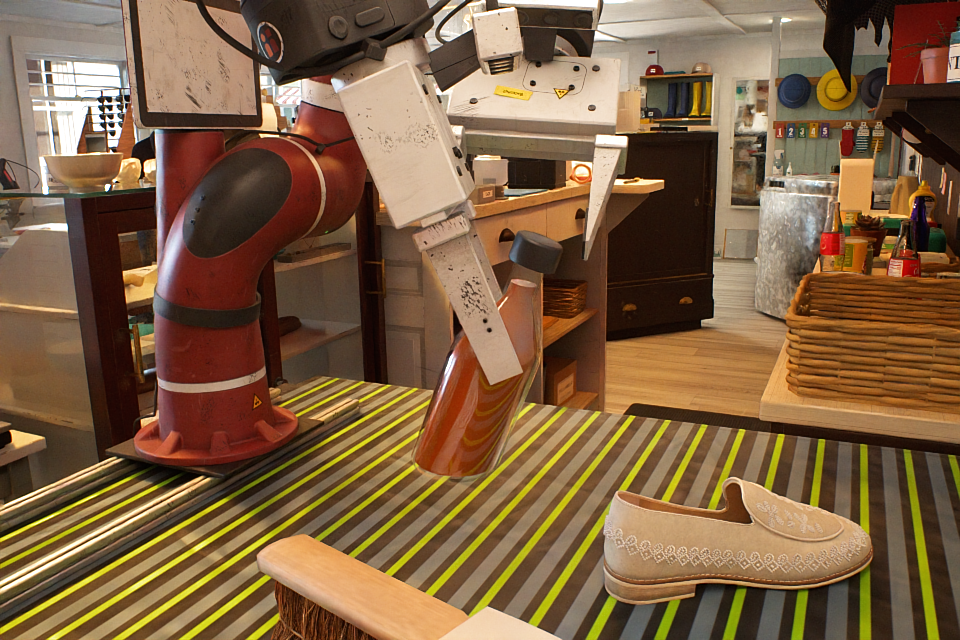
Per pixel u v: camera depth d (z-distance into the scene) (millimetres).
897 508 870
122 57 6622
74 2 5250
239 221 915
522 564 777
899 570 747
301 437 1097
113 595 733
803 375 1151
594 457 1032
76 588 745
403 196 433
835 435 1119
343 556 629
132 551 813
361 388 1337
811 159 6878
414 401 1266
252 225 925
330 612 590
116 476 993
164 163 948
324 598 579
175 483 976
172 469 1019
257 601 722
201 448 988
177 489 911
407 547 814
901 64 2021
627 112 5078
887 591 713
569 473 985
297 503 918
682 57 8195
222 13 981
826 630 660
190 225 916
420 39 466
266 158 936
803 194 5126
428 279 2258
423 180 431
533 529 846
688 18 6718
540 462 1020
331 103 1066
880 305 1449
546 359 3666
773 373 1278
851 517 853
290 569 611
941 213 2944
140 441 1016
